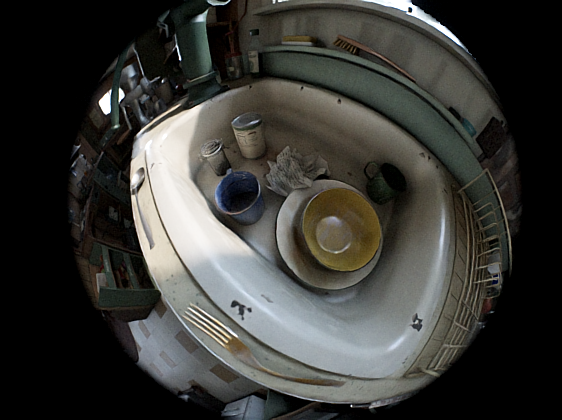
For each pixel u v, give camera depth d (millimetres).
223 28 185
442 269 86
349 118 281
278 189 269
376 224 218
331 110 295
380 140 267
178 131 205
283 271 223
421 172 222
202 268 83
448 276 89
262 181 316
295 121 393
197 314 66
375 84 221
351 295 205
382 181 256
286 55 273
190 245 90
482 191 116
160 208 101
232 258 114
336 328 96
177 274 85
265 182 316
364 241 233
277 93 339
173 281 81
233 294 78
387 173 302
